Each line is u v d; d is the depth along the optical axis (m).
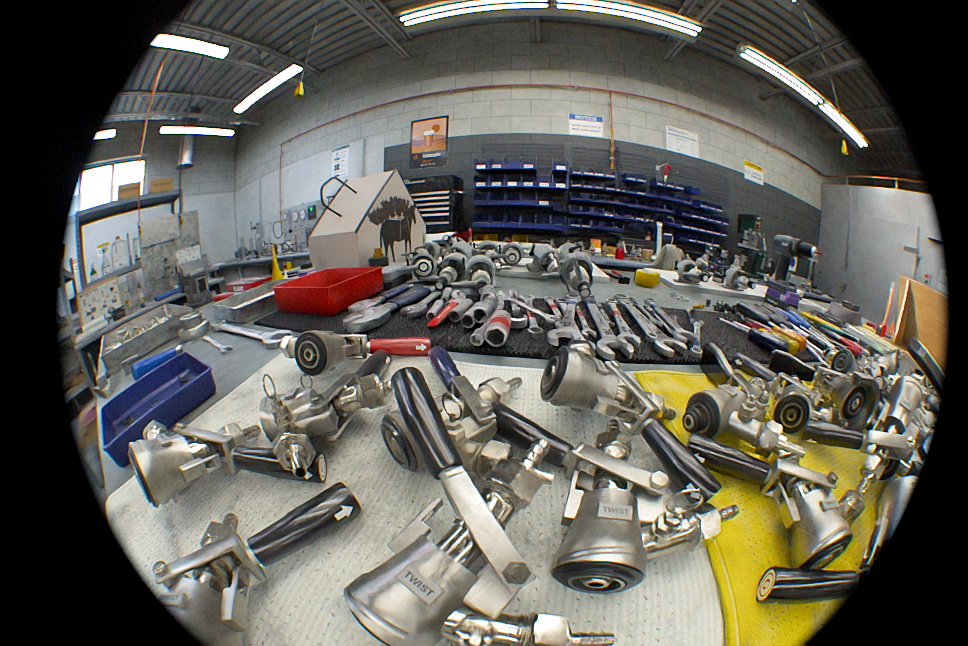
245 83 1.431
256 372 0.241
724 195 2.065
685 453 0.133
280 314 0.439
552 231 2.551
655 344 0.323
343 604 0.061
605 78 1.864
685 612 0.052
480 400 0.194
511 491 0.107
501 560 0.077
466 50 1.904
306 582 0.064
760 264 2.232
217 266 2.472
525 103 2.108
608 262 1.974
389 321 0.414
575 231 2.517
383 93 2.169
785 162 1.658
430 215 2.122
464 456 0.147
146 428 0.058
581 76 1.900
